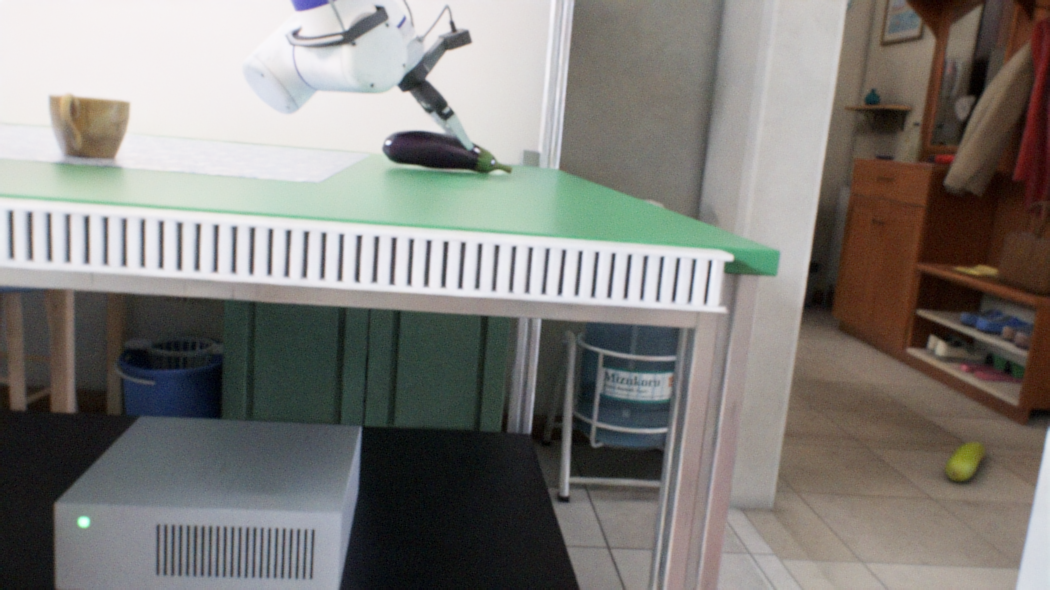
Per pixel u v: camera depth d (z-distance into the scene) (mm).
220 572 1244
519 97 1934
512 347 2632
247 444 1469
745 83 2263
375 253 643
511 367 2644
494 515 1579
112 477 1297
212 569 1242
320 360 2190
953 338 3942
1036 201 3681
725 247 699
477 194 1013
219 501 1249
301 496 1289
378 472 1726
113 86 1842
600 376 2243
